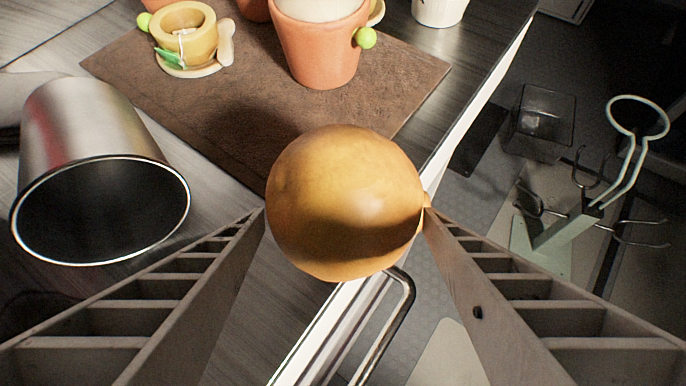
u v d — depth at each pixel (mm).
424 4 332
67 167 168
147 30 301
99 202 248
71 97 213
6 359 68
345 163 132
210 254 111
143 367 64
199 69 299
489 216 1293
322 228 131
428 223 150
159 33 283
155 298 97
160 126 290
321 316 221
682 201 1316
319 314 215
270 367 200
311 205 131
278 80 309
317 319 215
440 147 288
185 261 109
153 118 293
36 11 327
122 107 228
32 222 199
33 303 219
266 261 231
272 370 199
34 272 229
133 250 232
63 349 69
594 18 1861
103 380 71
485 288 90
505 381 79
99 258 221
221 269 104
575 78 1642
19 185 179
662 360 69
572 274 1181
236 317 214
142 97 300
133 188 258
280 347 205
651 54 1718
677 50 1497
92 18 362
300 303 218
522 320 76
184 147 279
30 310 217
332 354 1030
